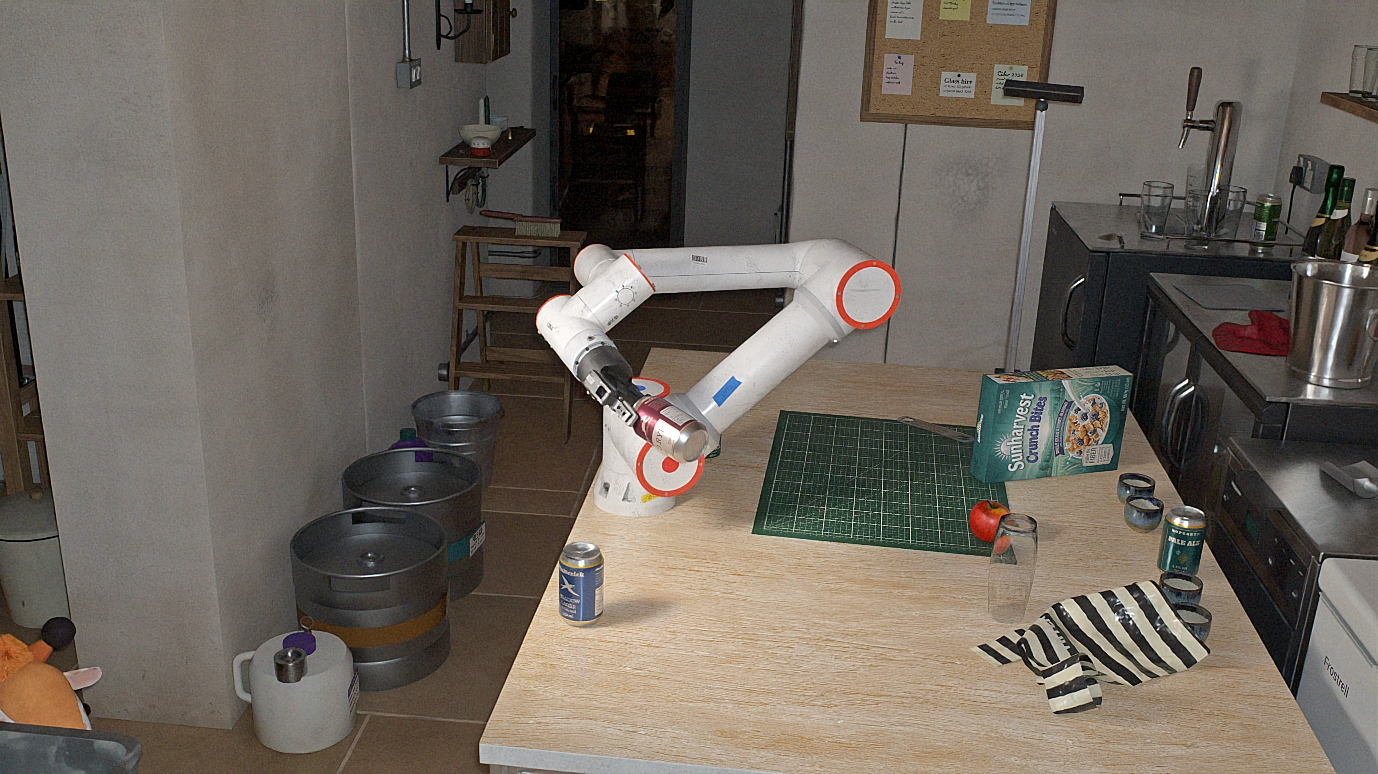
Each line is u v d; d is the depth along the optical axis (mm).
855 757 1664
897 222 4248
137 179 2468
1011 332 3021
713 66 6442
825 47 4028
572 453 4414
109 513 2720
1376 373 2655
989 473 2475
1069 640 1912
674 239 6042
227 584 2816
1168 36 3930
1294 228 3656
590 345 2025
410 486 3501
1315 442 2500
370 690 3039
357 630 2986
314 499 3335
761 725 1723
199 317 2600
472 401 4203
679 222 6069
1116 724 1750
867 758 1663
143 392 2618
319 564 3102
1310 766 1671
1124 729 1739
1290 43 3906
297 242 3107
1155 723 1755
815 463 2544
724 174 6619
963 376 3064
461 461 3604
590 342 2026
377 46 3621
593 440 4527
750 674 1838
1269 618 2241
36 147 2462
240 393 2827
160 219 2491
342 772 2759
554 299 2108
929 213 4173
